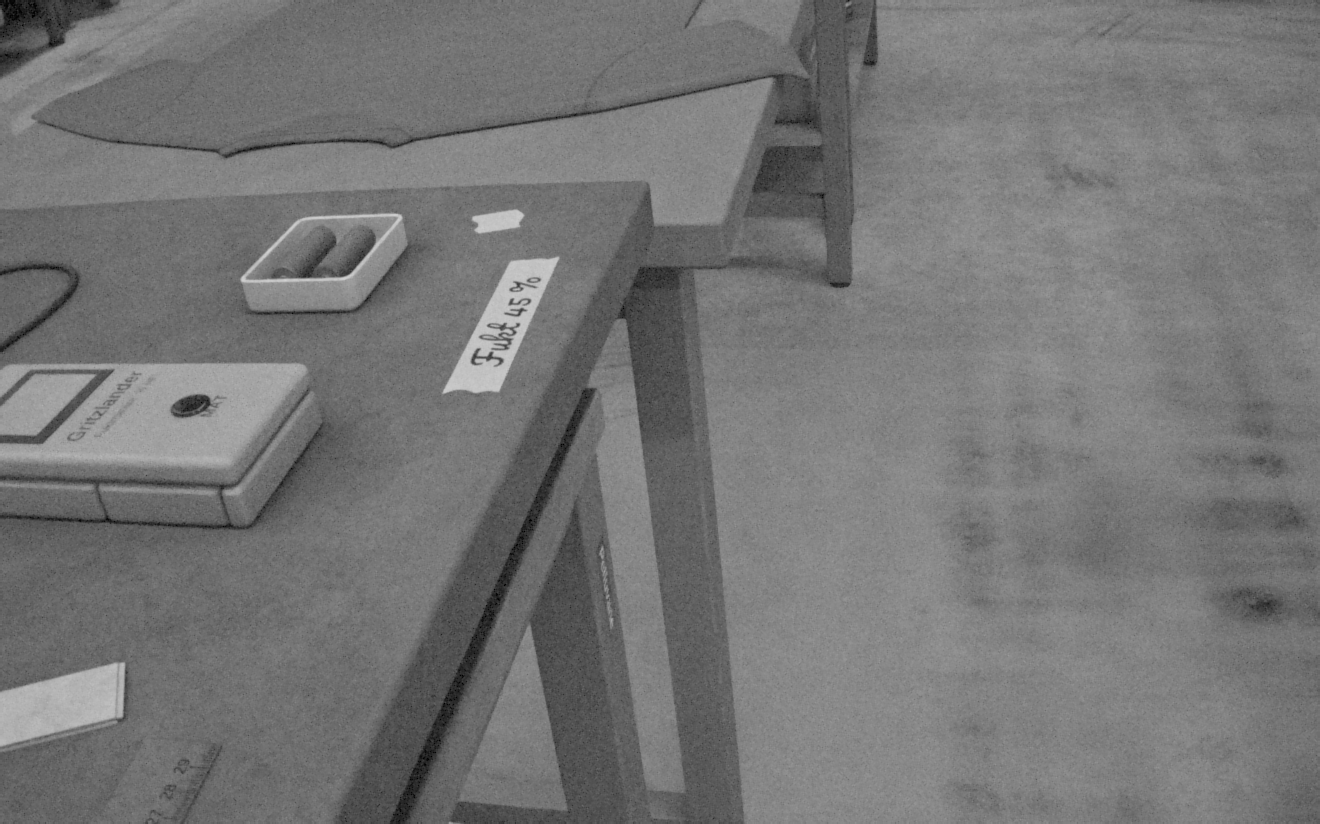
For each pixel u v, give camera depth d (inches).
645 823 36.55
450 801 18.24
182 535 19.02
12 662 16.88
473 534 18.45
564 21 52.26
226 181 41.30
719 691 45.27
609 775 34.12
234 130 45.19
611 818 35.02
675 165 37.98
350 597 17.40
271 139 43.86
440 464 19.91
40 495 19.46
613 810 34.83
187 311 25.60
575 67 46.66
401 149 41.80
